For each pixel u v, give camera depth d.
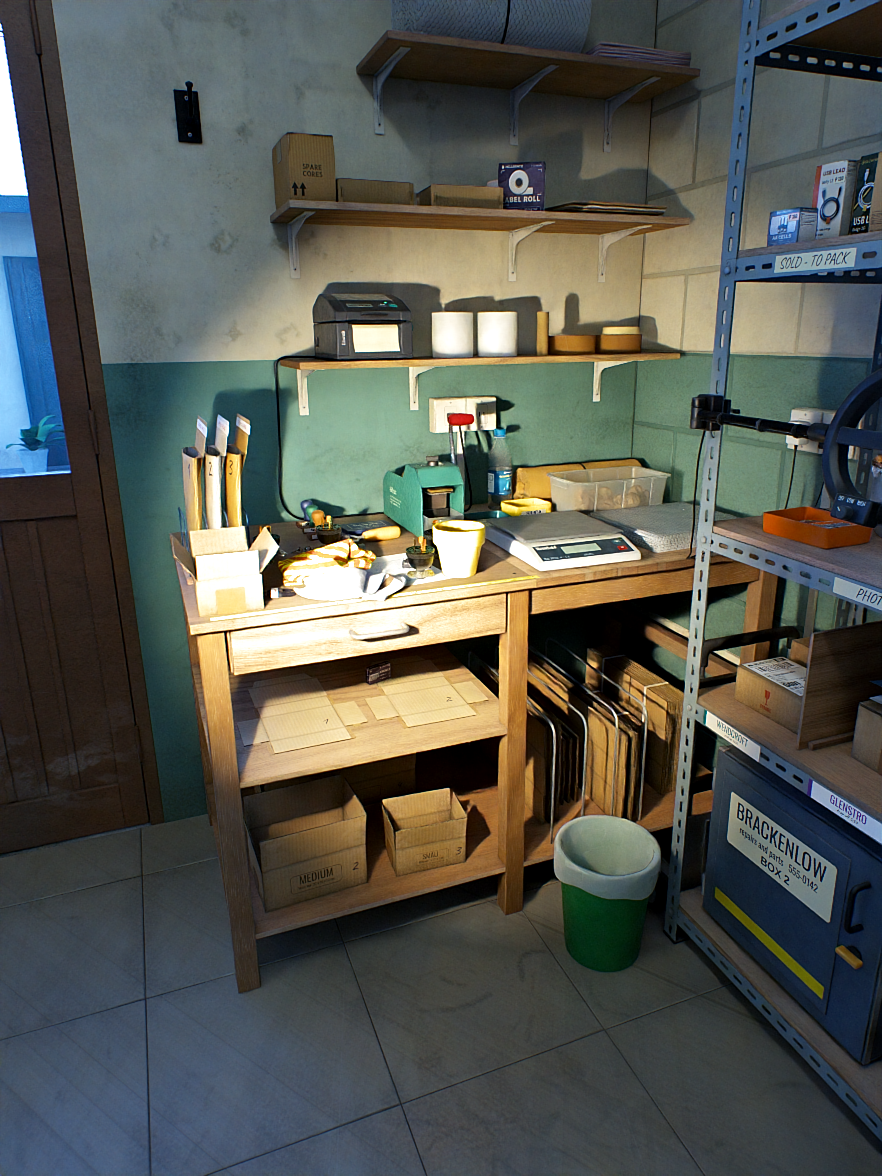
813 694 1.302
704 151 1.916
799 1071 1.398
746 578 1.776
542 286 2.106
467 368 2.093
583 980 1.600
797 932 1.375
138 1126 1.315
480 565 1.621
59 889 1.882
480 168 1.963
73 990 1.590
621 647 2.533
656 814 1.923
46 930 1.753
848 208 1.256
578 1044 1.456
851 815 1.199
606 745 1.883
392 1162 1.253
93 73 1.625
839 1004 1.307
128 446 1.843
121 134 1.672
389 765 1.961
